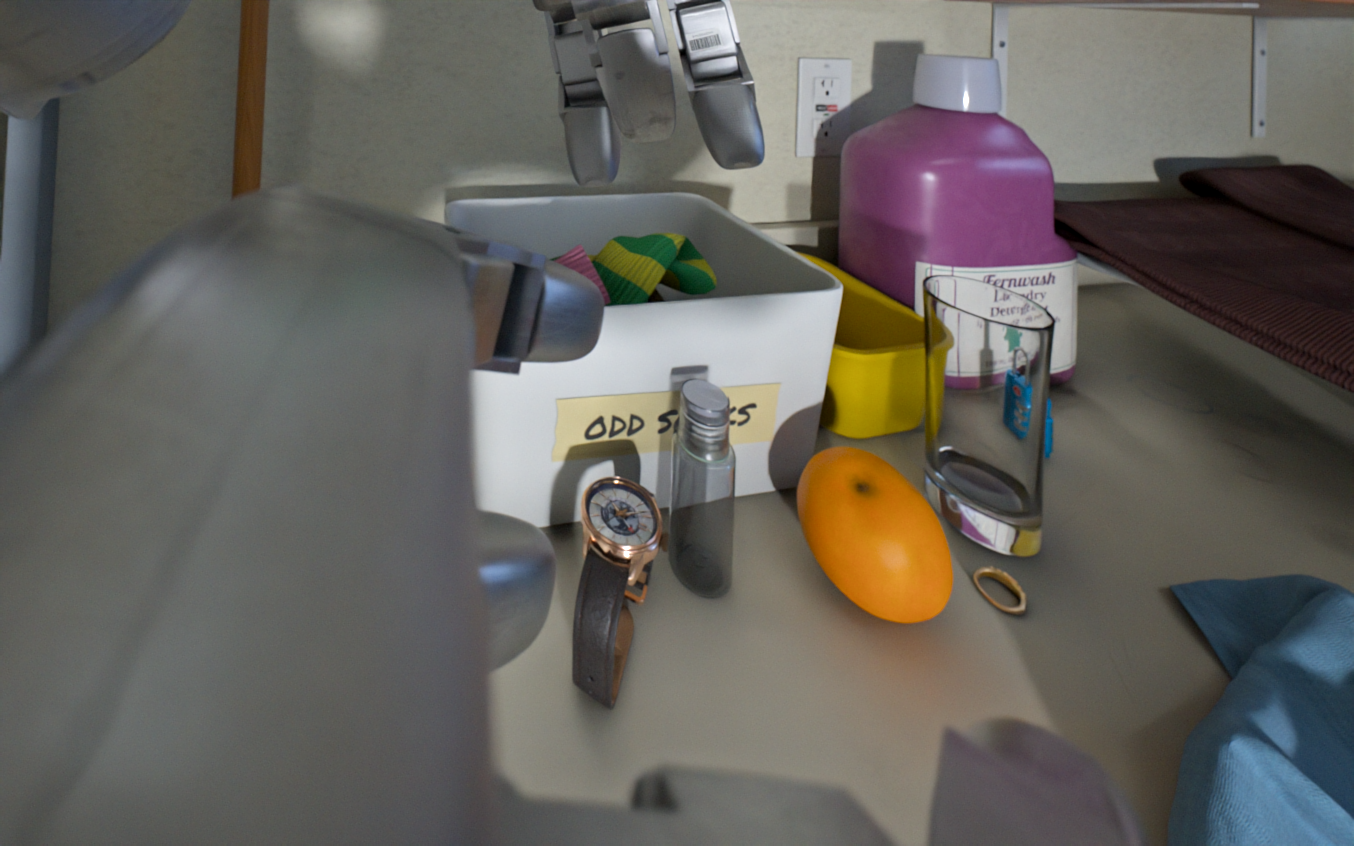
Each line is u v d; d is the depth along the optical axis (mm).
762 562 310
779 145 602
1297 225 532
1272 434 426
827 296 349
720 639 271
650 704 244
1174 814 208
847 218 524
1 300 416
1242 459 399
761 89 598
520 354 123
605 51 179
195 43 485
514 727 234
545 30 550
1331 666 249
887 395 401
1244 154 747
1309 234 522
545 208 504
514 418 313
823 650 268
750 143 202
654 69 176
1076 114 688
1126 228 512
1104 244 463
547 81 550
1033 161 470
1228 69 742
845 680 256
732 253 472
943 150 468
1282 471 390
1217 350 537
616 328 321
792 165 605
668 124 181
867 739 235
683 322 330
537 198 504
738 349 339
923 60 525
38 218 424
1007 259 459
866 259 500
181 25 483
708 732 235
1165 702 252
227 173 489
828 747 232
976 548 323
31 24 105
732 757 228
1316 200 597
